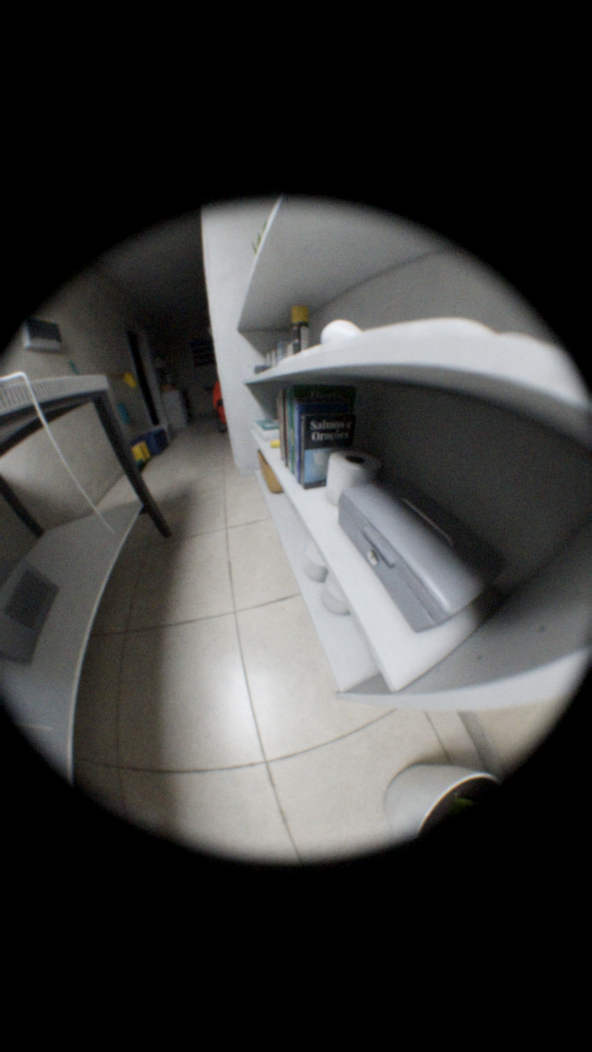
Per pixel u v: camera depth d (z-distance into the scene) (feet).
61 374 2.225
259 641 1.697
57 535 1.911
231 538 2.801
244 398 2.882
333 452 1.324
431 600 0.524
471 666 0.300
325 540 1.073
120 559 2.523
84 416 3.397
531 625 0.215
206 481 4.300
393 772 0.725
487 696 0.174
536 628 0.187
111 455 4.806
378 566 0.818
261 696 1.314
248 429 3.313
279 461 1.967
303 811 0.580
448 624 0.638
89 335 2.737
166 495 3.955
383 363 0.304
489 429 0.596
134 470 2.009
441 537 0.682
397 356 0.264
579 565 0.165
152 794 0.542
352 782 0.728
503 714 0.541
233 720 1.152
